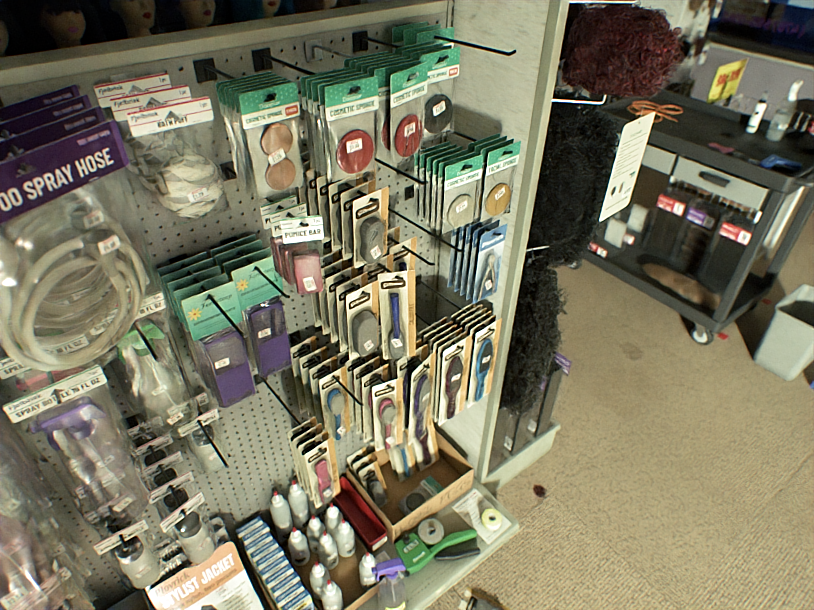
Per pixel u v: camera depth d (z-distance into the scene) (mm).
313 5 2570
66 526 1211
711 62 4466
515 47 1052
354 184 953
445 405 1423
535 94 1057
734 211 2738
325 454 1190
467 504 1793
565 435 2189
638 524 1902
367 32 1048
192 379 1218
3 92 757
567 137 1076
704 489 2010
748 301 2564
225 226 1075
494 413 1635
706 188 2257
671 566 1791
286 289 1253
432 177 1005
